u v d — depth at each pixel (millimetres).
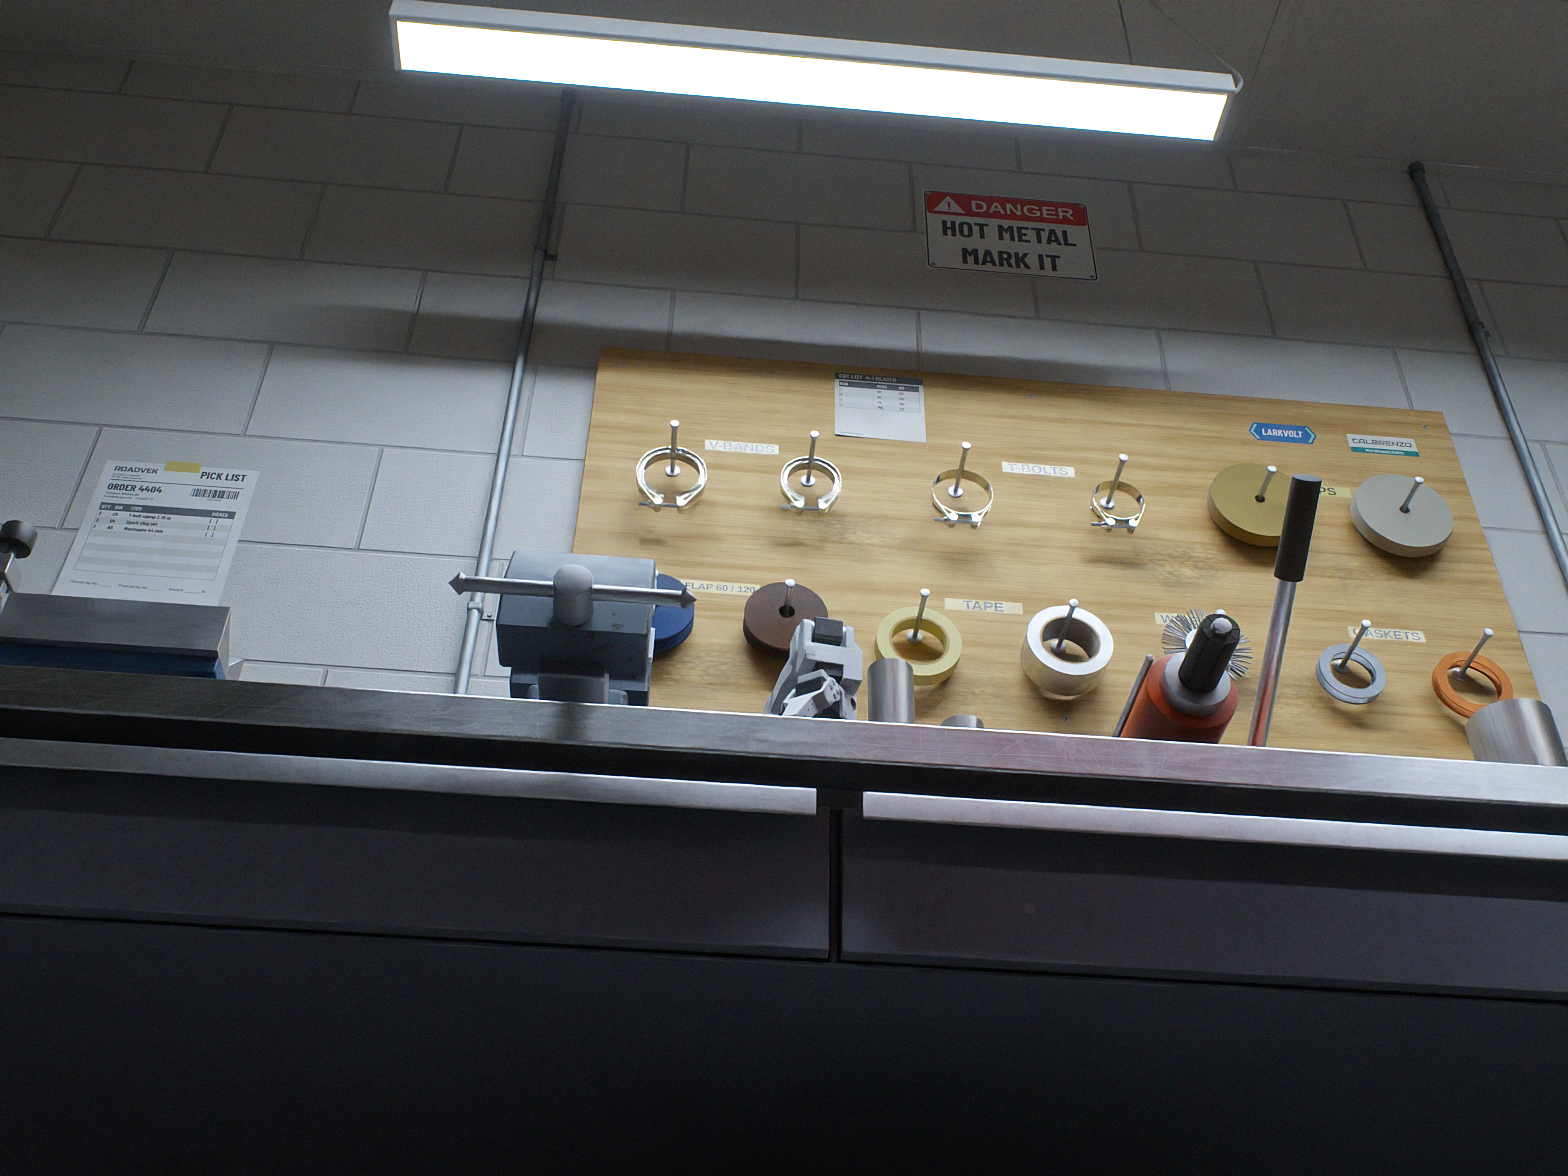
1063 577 2317
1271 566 2367
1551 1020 1254
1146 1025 1273
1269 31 2865
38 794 1220
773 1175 1539
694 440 2425
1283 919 1248
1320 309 2792
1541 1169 1495
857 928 1210
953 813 1252
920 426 2487
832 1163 1512
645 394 2478
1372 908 1261
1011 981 1218
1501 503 2526
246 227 2676
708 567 2269
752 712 2118
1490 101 2966
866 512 2363
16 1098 1424
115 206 2680
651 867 1227
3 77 2875
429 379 2488
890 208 2864
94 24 2892
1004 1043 1303
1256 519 2371
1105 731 2149
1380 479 2448
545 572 1353
